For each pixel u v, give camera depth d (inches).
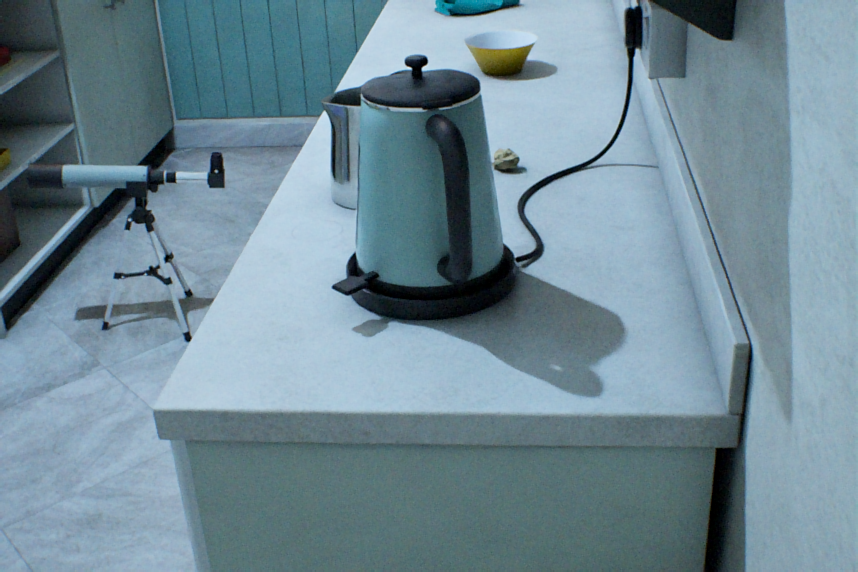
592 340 39.32
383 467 37.34
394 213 40.27
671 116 53.95
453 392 36.63
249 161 161.15
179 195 150.06
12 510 87.71
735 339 33.56
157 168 160.56
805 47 26.50
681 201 45.69
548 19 85.07
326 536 39.07
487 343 39.51
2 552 82.93
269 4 156.62
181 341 112.23
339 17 156.58
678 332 39.52
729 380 34.10
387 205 40.31
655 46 48.30
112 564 81.20
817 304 25.52
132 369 107.51
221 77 162.58
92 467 92.72
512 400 36.00
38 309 120.59
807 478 26.43
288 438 36.65
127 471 91.95
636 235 47.38
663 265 44.57
